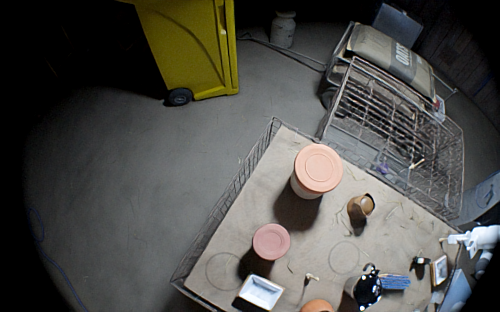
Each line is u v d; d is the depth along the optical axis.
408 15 1.430
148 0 0.877
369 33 1.294
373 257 0.722
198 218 1.506
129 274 1.289
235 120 1.811
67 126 1.709
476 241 0.486
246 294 0.632
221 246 0.719
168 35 1.183
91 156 1.611
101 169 1.576
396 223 0.775
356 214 0.751
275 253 0.625
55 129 1.686
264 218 0.765
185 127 1.764
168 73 1.491
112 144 1.669
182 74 1.549
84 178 1.529
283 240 0.641
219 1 1.037
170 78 1.545
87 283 1.182
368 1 2.206
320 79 2.040
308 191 0.699
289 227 0.758
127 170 1.594
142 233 1.424
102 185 1.526
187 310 1.240
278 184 0.814
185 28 1.180
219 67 1.575
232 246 0.722
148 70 1.995
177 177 1.606
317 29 2.372
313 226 0.763
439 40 2.016
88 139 1.670
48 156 1.561
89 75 1.981
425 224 0.774
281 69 2.054
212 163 1.664
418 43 2.261
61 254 1.224
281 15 1.803
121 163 1.612
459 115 2.107
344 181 0.831
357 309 0.642
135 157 1.641
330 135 1.795
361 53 1.272
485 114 2.221
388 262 0.714
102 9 2.678
